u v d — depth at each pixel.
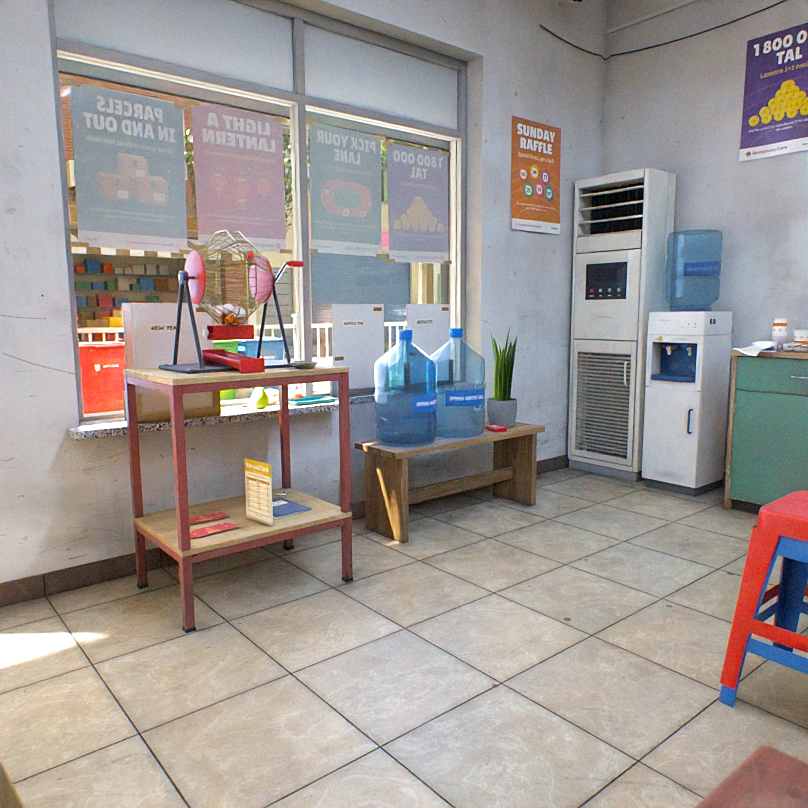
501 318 3.644
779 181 3.320
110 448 2.400
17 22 2.090
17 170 2.131
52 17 2.244
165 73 2.496
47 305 2.224
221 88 2.663
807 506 1.602
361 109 3.063
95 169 2.403
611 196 3.850
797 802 0.484
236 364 2.100
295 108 2.870
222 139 2.690
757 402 3.083
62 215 2.226
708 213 3.606
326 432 2.988
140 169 2.501
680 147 3.691
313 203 2.986
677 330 3.436
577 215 3.893
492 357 3.630
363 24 2.989
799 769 0.519
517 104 3.554
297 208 2.933
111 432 2.282
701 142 3.600
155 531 2.181
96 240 2.429
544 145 3.721
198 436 2.607
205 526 2.229
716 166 3.550
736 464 3.184
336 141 3.029
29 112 2.135
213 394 2.557
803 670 1.513
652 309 3.680
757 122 3.370
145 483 2.493
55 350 2.254
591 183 3.791
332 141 3.016
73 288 2.369
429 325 3.399
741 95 3.420
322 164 2.995
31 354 2.209
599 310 3.828
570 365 4.025
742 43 3.393
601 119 4.029
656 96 3.771
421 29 3.098
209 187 2.676
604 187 3.826
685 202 3.698
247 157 2.765
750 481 3.141
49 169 2.188
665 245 3.701
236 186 2.748
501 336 3.659
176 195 2.596
